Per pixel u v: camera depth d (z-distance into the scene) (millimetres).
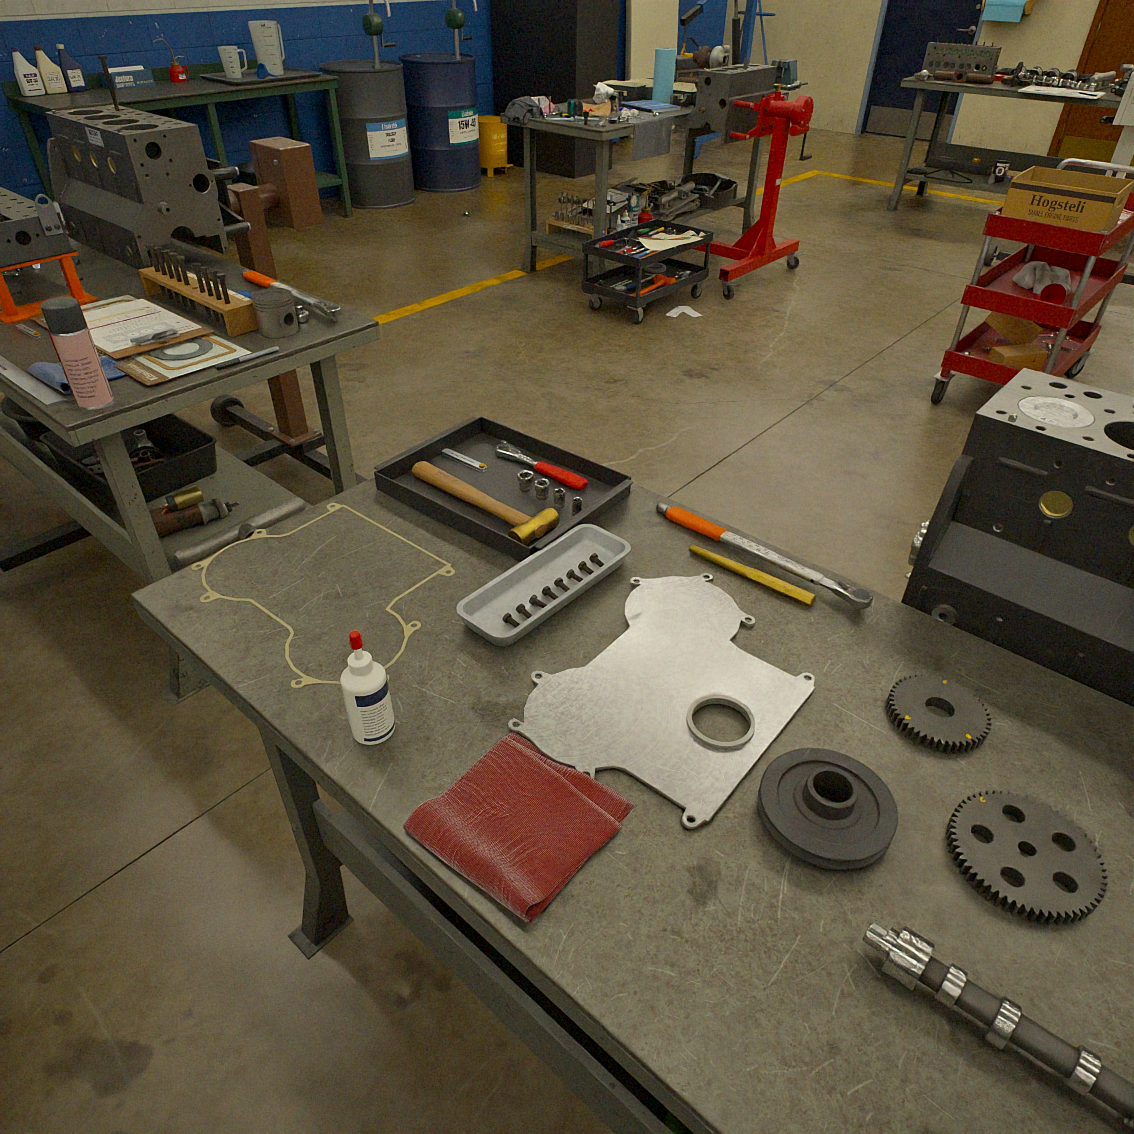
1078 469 998
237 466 2582
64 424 1535
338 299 4463
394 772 902
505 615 1087
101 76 4748
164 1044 1457
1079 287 2963
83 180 2228
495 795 872
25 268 2249
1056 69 5370
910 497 2920
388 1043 1462
